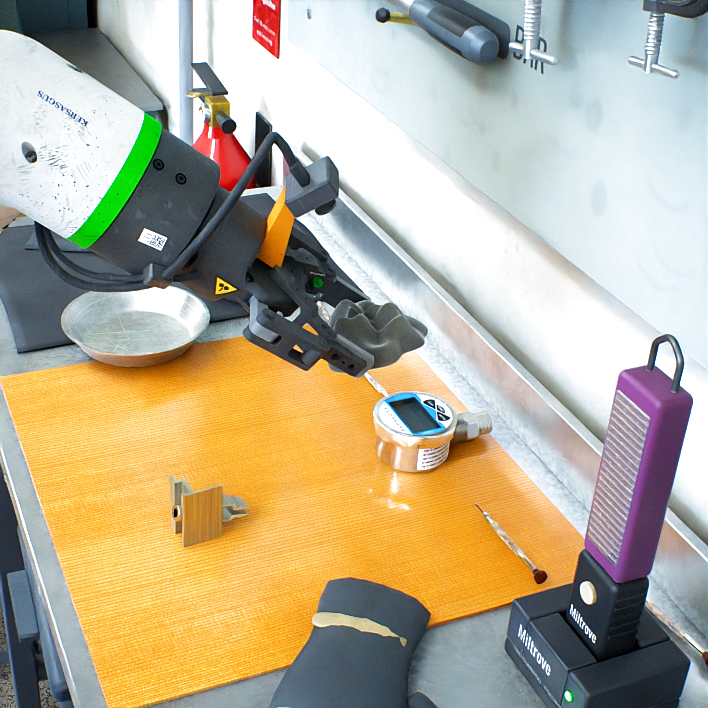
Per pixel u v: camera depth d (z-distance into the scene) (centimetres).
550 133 92.8
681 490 90.3
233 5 168.7
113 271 130.3
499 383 108.8
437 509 96.9
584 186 89.7
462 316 113.8
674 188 79.9
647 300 84.8
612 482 72.4
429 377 114.5
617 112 84.4
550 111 92.3
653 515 71.6
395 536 93.7
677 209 80.0
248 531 93.2
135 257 80.0
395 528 94.5
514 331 110.0
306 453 102.7
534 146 95.3
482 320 115.4
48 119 74.5
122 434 103.6
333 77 139.5
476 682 81.2
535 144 95.1
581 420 101.9
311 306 84.9
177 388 110.5
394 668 78.7
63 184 75.9
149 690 78.6
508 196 100.4
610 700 75.1
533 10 85.8
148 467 99.7
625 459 70.7
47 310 121.8
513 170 98.9
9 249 133.4
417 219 125.0
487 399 111.4
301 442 104.1
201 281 82.8
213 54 181.1
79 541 91.1
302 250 137.1
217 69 180.5
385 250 127.4
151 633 83.1
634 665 76.3
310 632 84.0
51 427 104.0
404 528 94.6
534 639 79.0
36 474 98.1
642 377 69.1
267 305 83.5
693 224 78.7
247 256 82.3
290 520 94.7
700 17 74.7
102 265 131.4
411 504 97.3
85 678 79.6
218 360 115.1
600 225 88.7
